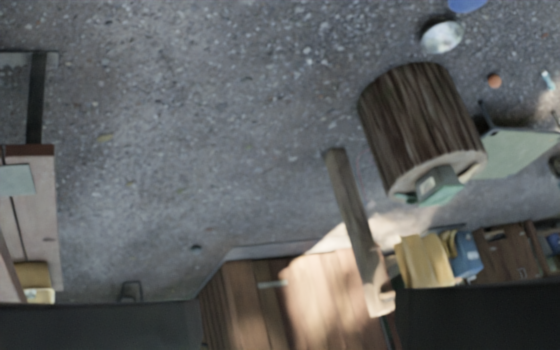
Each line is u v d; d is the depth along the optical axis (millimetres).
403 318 107
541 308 54
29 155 1089
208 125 2023
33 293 1684
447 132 1803
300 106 2065
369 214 3605
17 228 1416
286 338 3609
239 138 2176
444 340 83
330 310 3879
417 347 97
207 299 4177
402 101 1898
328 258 4120
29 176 1153
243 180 2575
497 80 2139
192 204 2689
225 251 3567
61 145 1864
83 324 63
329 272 4055
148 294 4192
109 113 1758
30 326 51
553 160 3487
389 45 1821
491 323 66
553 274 5111
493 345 66
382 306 2120
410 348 101
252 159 2385
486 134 2353
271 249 3747
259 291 3720
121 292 3637
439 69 1973
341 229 3754
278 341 3572
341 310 3918
